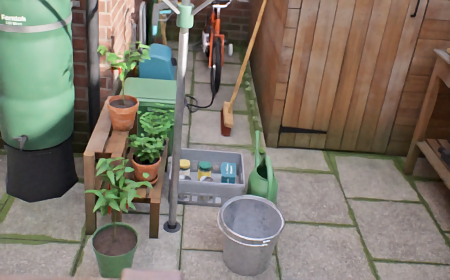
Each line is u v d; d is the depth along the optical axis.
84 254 2.166
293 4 2.690
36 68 2.157
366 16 2.723
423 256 2.329
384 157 3.110
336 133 3.050
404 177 2.923
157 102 2.708
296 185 2.761
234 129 3.275
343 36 2.773
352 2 2.688
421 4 2.694
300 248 2.311
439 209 2.670
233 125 3.323
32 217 2.352
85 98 2.711
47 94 2.236
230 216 2.233
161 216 2.434
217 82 3.570
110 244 2.016
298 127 3.030
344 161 3.029
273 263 2.210
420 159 3.123
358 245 2.362
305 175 2.857
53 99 2.272
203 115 3.416
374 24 2.743
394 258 2.301
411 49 2.809
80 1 2.471
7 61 2.131
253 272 2.117
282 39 2.794
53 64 2.200
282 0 2.889
